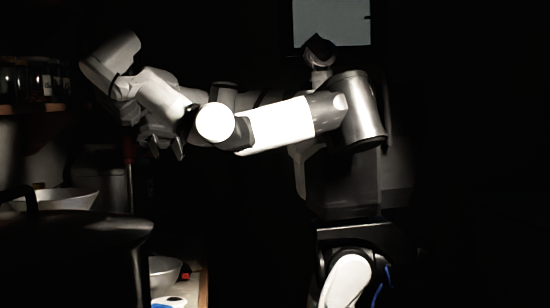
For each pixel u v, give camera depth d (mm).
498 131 3546
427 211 3558
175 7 3369
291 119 1258
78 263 652
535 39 3515
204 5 3378
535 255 2744
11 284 625
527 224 2832
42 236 687
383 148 1440
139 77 1269
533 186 3480
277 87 3442
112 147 2564
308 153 1419
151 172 2665
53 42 2646
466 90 3513
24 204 1229
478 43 3495
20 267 619
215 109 1237
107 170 2512
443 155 3536
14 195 755
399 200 1467
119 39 1286
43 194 1381
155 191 3173
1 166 1930
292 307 3553
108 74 1256
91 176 2517
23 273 624
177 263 1738
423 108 1437
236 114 1279
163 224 2801
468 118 3528
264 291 3535
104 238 700
